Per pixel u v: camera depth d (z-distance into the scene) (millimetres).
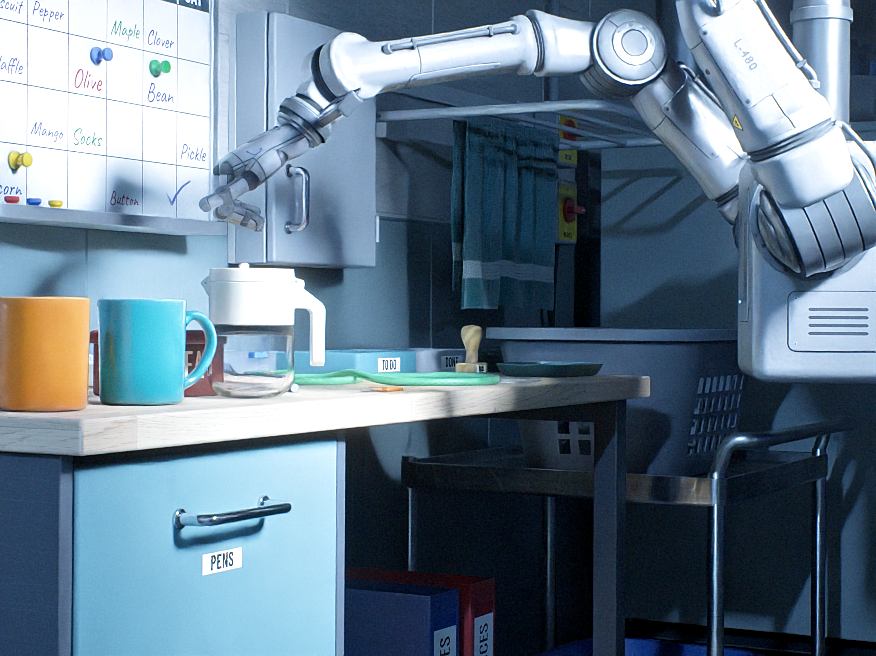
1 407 1430
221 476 1555
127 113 2185
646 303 3335
